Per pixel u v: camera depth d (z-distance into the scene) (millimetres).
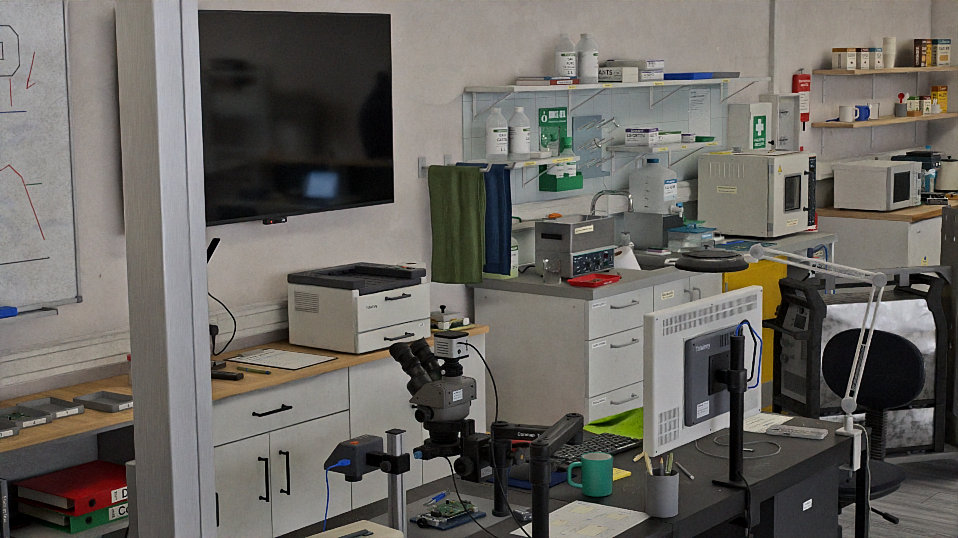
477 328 5572
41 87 4495
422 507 3567
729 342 3780
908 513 5895
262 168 5129
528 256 6526
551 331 5946
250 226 5226
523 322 6028
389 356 5190
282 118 5186
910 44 9655
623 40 7001
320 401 4963
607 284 5940
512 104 6352
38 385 4582
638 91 7125
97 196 4702
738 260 4151
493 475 3395
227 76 4973
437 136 5988
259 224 5259
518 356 6064
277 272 5346
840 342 5035
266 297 5313
